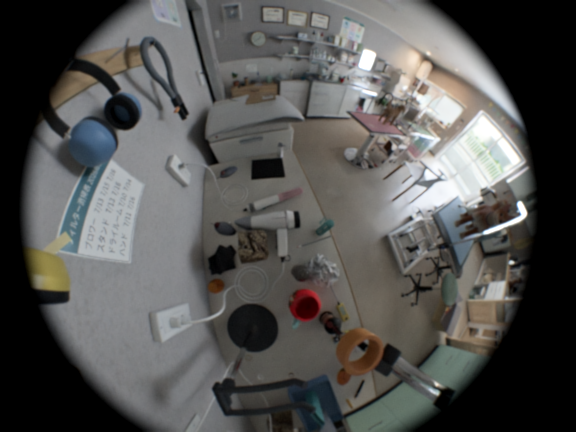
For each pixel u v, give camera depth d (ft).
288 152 2.475
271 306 1.324
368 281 3.624
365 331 0.338
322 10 2.331
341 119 8.480
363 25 2.756
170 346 0.519
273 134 2.211
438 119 6.100
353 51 4.437
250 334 1.016
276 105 1.858
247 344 0.839
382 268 3.797
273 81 6.357
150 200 0.848
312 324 1.223
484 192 1.725
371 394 0.601
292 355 1.041
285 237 1.533
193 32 2.468
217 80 4.230
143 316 0.462
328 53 4.855
